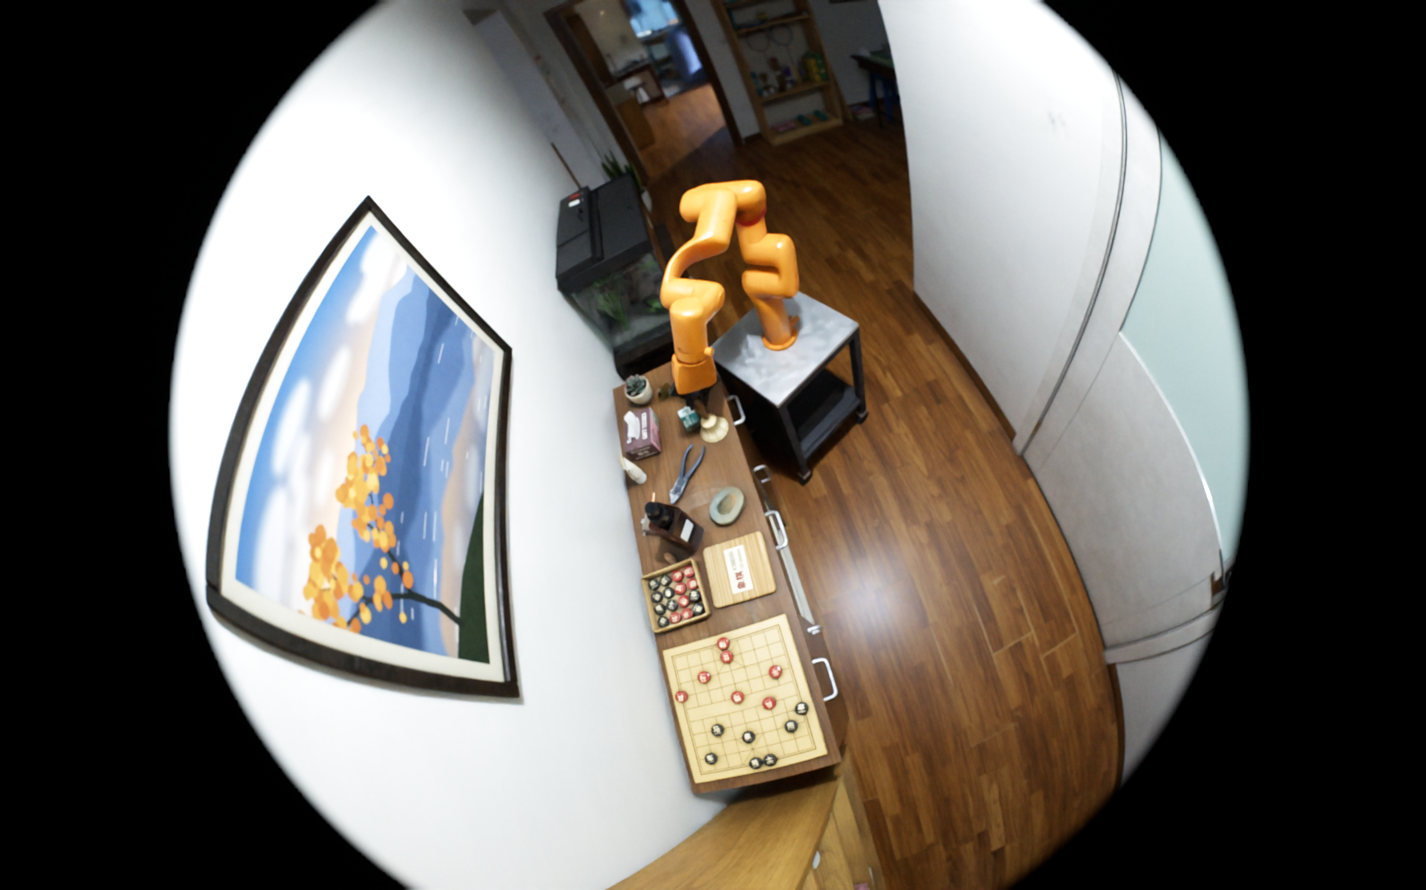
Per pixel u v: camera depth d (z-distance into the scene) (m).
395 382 0.529
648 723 0.814
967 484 1.655
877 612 1.556
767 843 0.531
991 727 1.151
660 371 1.426
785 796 0.845
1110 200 0.572
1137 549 0.856
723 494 1.114
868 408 1.990
